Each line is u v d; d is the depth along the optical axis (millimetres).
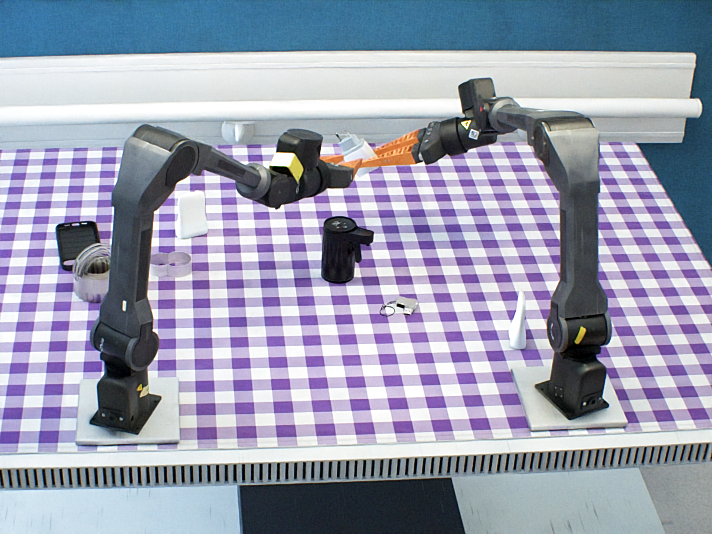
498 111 2263
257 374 2196
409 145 2431
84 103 2948
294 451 2044
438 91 3029
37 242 2504
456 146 2394
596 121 3111
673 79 3075
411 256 2513
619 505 2825
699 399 2180
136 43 2911
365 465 2050
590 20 2998
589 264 2056
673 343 2311
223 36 2926
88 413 2076
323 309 2358
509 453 2061
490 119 2282
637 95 3087
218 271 2446
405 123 3061
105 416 2038
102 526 2714
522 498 2837
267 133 3037
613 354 2278
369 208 2655
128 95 2951
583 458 2084
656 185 2784
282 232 2567
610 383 2192
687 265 2526
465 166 2815
